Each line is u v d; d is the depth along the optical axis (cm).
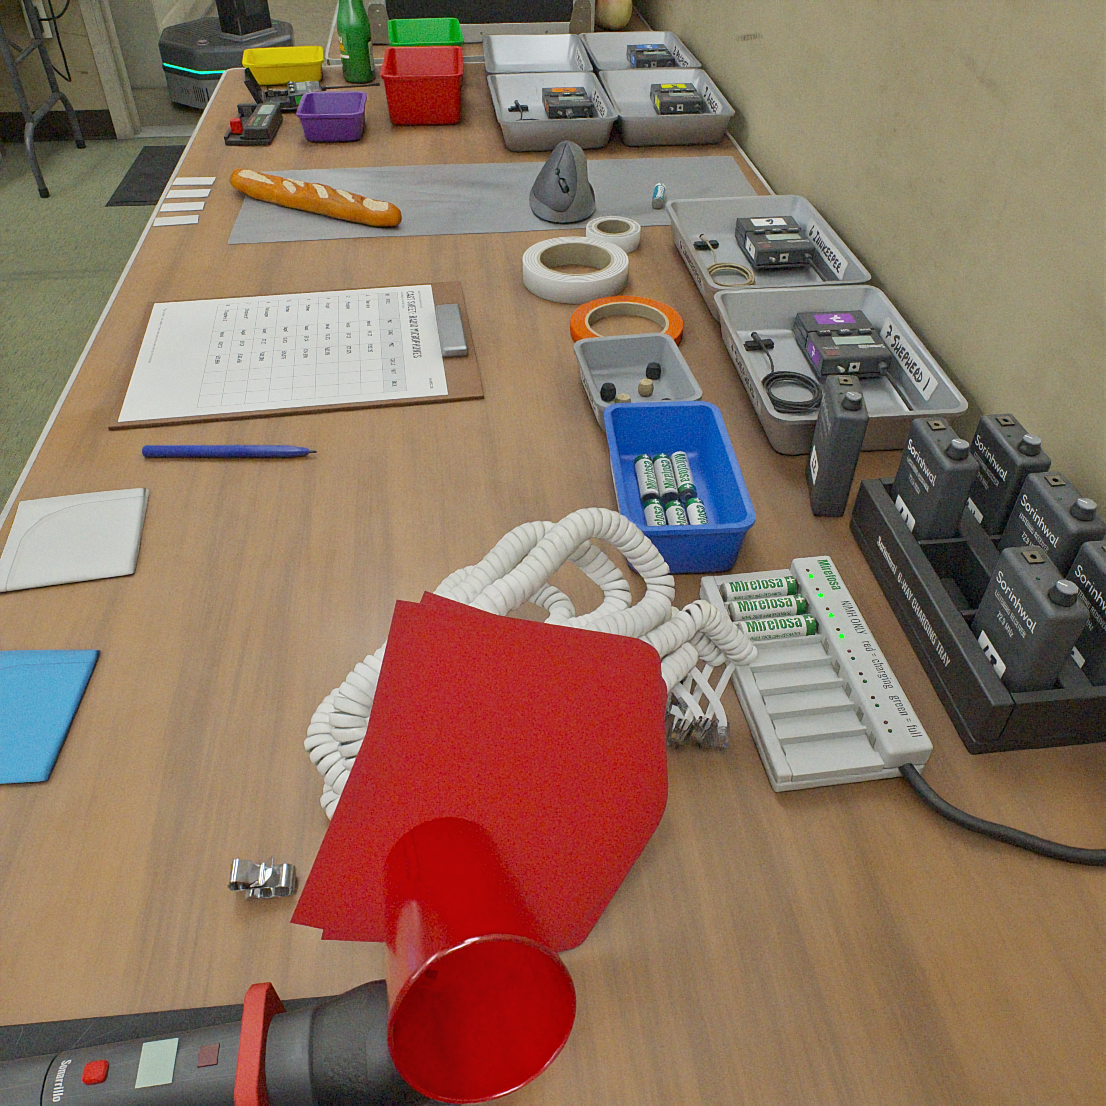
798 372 88.2
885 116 91.5
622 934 48.0
